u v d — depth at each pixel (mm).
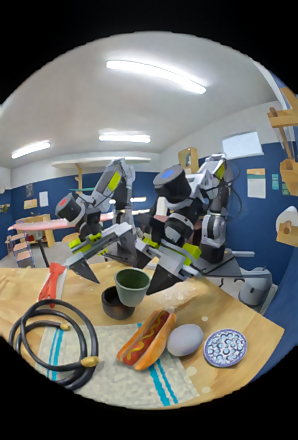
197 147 2147
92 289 312
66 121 1172
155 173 3789
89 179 3016
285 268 803
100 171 3098
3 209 1487
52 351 65
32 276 288
